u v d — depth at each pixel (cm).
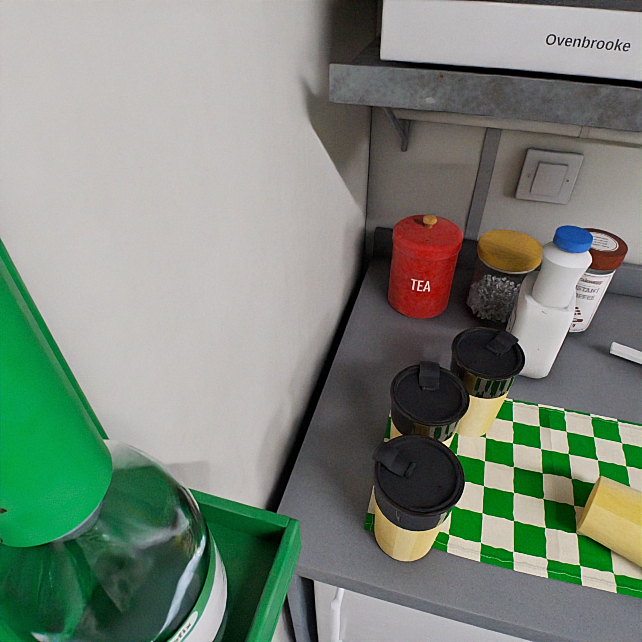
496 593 46.8
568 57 35.5
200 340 32.3
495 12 34.9
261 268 41.2
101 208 20.6
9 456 9.2
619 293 83.3
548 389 67.1
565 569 48.3
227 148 31.1
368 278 87.5
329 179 58.4
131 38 20.3
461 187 80.9
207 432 36.2
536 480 56.2
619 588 46.7
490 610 45.6
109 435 24.1
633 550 45.3
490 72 42.4
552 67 36.2
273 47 35.1
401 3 36.3
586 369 69.9
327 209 60.1
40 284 18.1
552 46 35.3
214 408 36.7
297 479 56.8
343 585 49.9
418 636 66.0
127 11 19.7
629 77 35.1
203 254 30.6
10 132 15.6
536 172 73.9
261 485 53.2
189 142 26.5
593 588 46.9
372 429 62.2
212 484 39.0
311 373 68.1
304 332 59.9
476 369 53.4
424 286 74.2
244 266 37.5
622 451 59.0
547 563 48.8
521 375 69.1
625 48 34.0
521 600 46.3
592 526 47.5
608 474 56.6
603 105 35.4
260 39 32.7
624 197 74.2
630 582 47.1
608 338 74.9
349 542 51.0
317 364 71.0
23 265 17.1
